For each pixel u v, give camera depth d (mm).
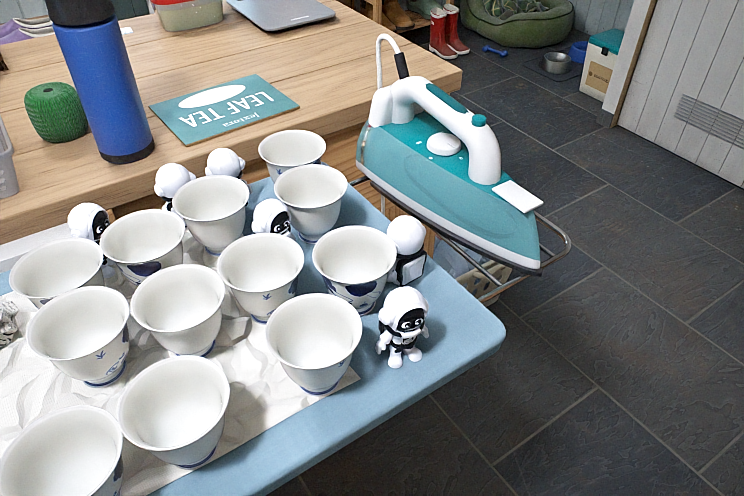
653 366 1622
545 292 1836
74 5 665
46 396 505
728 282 1873
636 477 1378
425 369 529
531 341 1686
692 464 1403
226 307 584
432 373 525
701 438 1456
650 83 2397
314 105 944
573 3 3430
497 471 1390
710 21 2107
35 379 518
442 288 606
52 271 560
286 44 1129
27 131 878
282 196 632
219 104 935
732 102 2151
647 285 1861
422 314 490
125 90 754
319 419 489
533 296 1822
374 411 496
